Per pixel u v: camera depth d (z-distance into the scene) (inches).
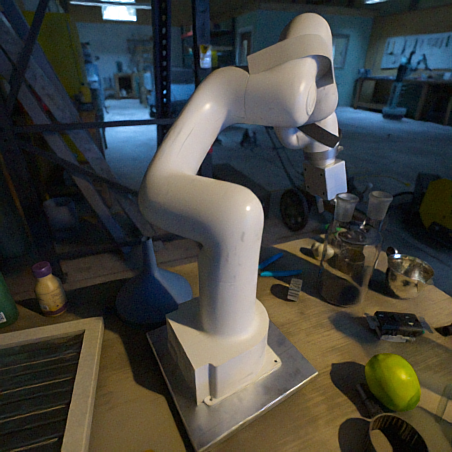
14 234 78.81
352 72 364.53
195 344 15.25
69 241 88.85
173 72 262.00
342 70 358.32
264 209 99.35
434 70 289.57
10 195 78.02
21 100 57.09
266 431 14.82
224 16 372.22
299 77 14.55
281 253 28.20
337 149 24.45
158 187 13.77
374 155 175.20
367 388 16.10
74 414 14.67
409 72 271.16
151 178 14.19
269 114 15.67
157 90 60.20
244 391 16.05
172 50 447.55
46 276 20.22
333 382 17.13
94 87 170.33
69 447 13.41
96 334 19.02
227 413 15.03
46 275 20.09
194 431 14.28
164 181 13.84
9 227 77.55
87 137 64.55
